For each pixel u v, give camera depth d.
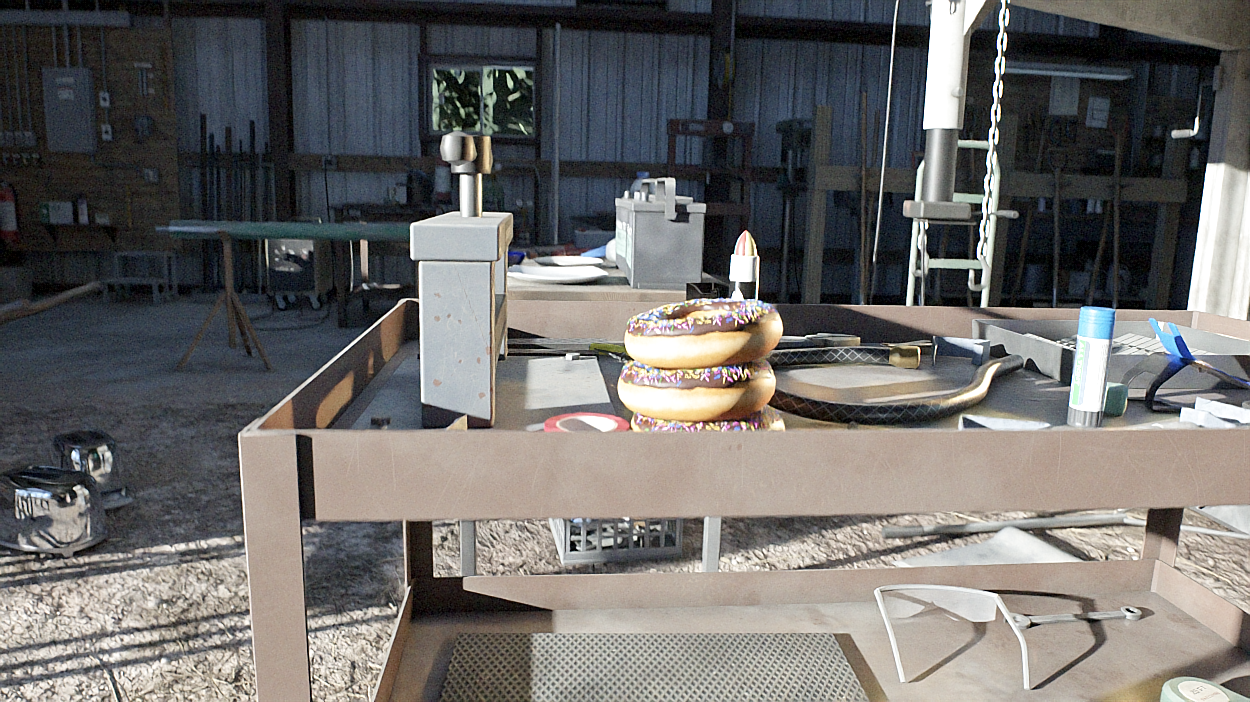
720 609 1.076
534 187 7.496
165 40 6.773
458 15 7.165
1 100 6.726
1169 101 7.698
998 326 1.022
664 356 0.531
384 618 1.969
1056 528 2.609
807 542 2.472
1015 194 5.085
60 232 6.960
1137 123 7.965
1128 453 0.499
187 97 7.072
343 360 0.658
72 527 2.209
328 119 7.008
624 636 0.990
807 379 0.826
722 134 6.921
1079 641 1.010
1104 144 7.712
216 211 7.270
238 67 7.070
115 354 4.792
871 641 1.005
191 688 1.662
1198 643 1.007
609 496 0.472
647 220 1.979
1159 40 7.805
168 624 1.901
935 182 2.569
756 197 7.736
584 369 0.806
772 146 7.635
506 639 0.976
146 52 6.775
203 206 6.992
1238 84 3.508
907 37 7.570
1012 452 0.491
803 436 0.476
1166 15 3.183
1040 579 1.124
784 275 7.458
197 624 1.907
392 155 7.327
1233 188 3.591
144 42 6.759
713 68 7.262
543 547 2.391
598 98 7.410
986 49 7.658
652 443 0.468
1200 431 0.501
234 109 7.143
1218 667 0.953
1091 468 0.498
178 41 6.984
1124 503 0.505
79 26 6.656
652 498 0.474
